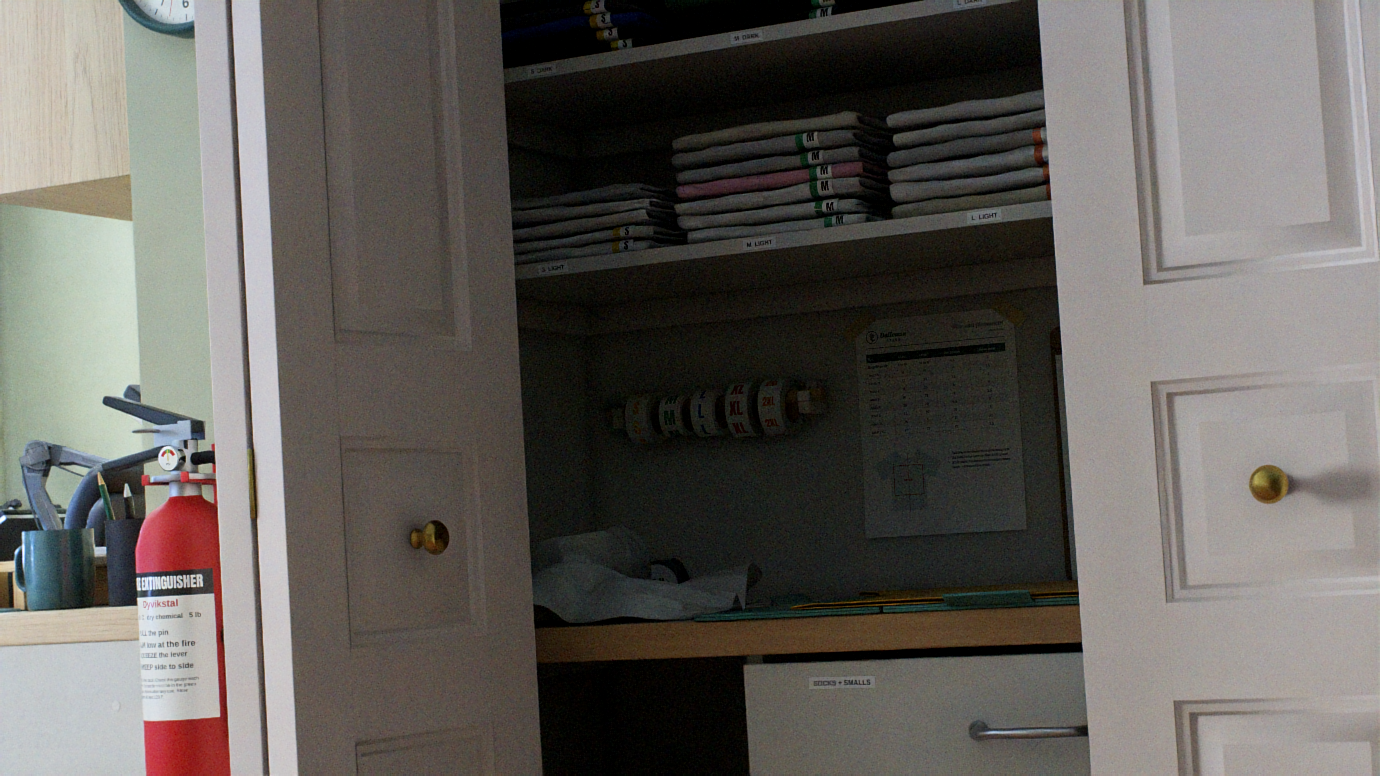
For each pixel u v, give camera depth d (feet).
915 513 10.296
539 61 9.783
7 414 22.961
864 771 8.264
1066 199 7.423
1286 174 7.136
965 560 10.203
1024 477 10.099
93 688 9.087
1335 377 7.063
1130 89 7.344
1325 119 7.094
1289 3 7.147
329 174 7.669
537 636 8.802
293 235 7.484
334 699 7.464
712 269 9.782
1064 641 7.930
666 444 10.840
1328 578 7.068
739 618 8.430
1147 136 7.332
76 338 22.619
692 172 9.471
